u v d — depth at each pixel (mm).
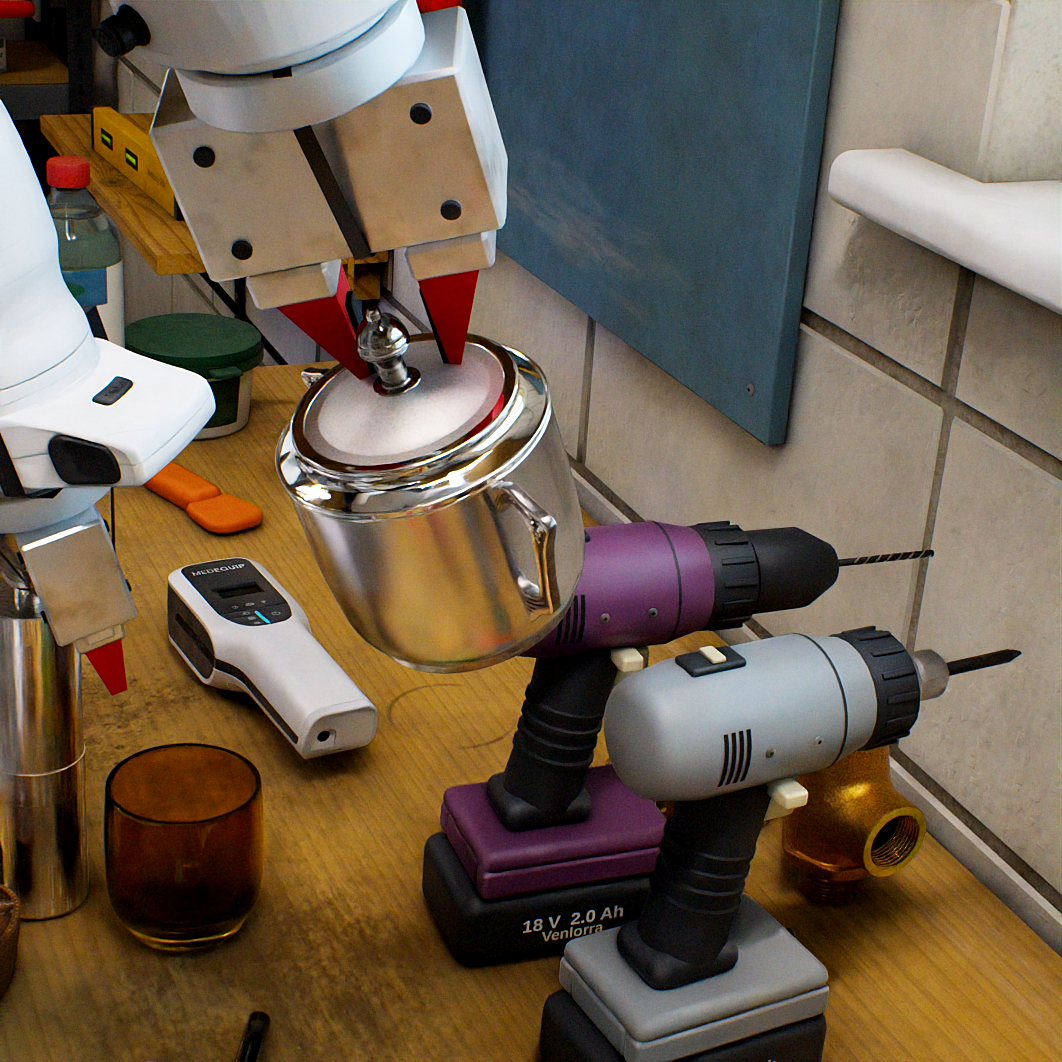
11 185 783
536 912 978
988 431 1054
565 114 1457
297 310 587
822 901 1056
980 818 1094
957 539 1086
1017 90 1015
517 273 1615
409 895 1039
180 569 1250
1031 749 1044
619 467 1476
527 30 1504
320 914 1018
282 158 540
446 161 540
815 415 1210
